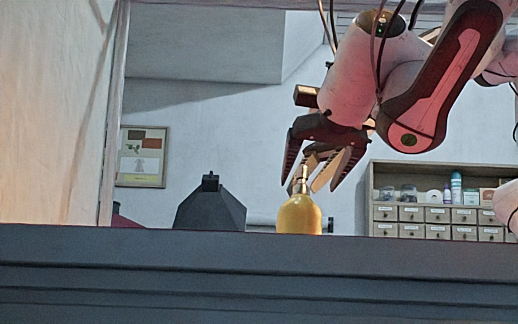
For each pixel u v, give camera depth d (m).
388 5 2.608
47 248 0.666
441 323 0.662
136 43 4.131
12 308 0.663
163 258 0.664
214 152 4.462
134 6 3.753
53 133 1.915
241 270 0.663
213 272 0.672
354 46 1.213
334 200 4.404
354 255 0.666
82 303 0.675
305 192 1.501
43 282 0.668
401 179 4.423
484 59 1.804
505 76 1.923
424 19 4.328
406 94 1.160
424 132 1.173
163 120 4.504
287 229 1.455
